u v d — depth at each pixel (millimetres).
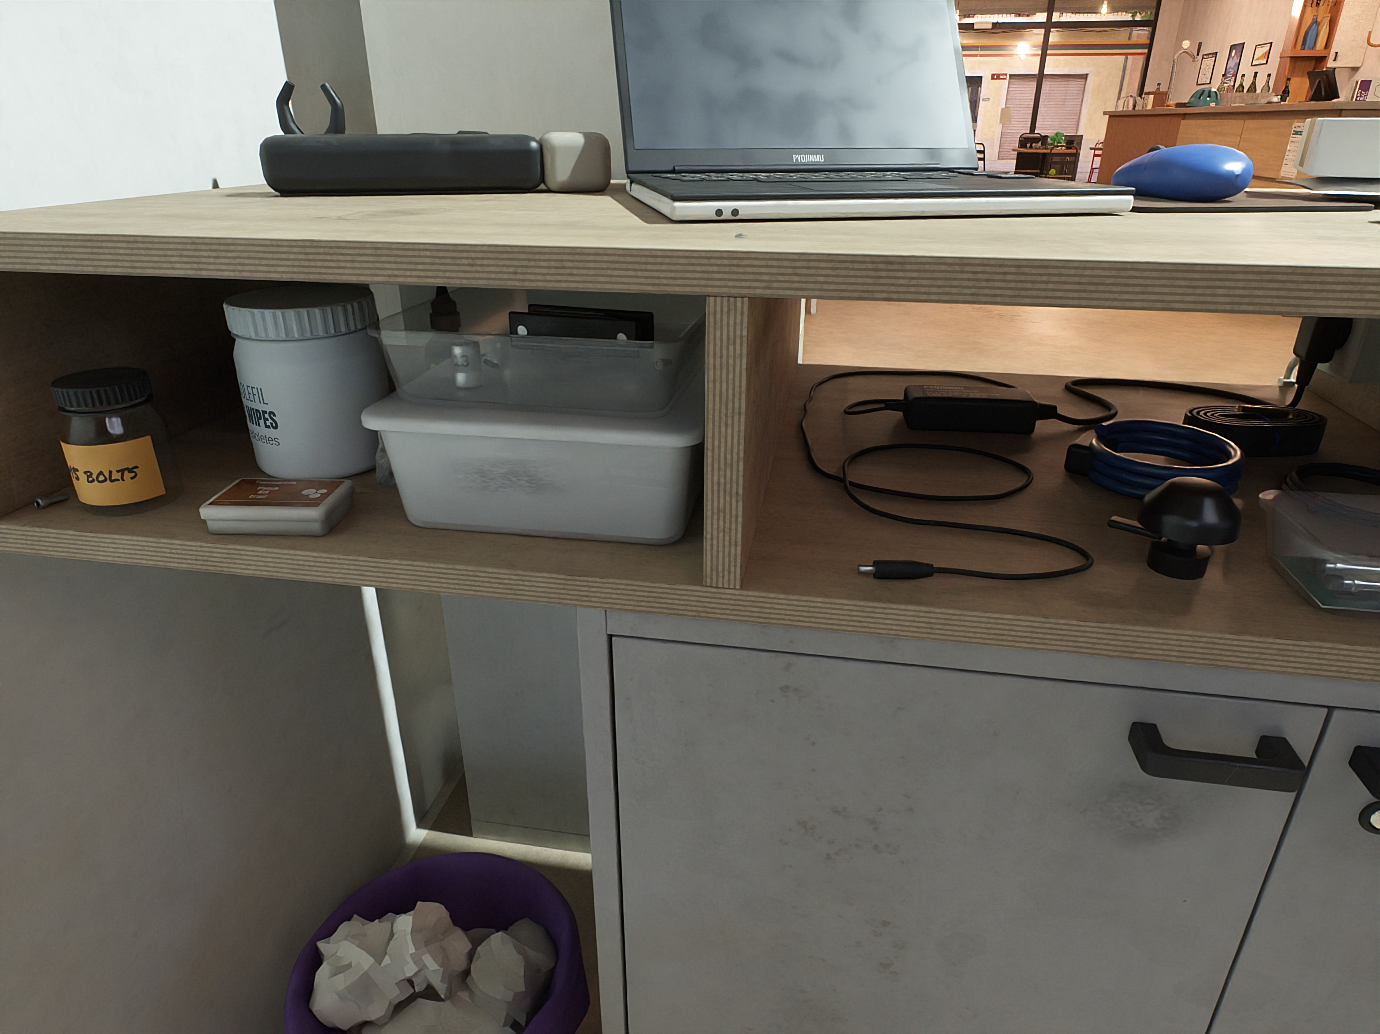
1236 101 8621
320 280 461
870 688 511
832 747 534
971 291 405
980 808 533
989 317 5149
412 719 1380
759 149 722
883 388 868
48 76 680
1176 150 633
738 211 522
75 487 580
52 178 690
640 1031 679
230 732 951
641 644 527
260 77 919
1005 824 535
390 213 577
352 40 1079
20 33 655
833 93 740
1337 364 738
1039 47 13859
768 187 560
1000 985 591
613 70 897
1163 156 636
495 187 729
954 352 4365
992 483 640
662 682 536
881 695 512
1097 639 467
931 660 495
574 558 529
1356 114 4704
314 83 1011
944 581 504
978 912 568
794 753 541
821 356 4285
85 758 763
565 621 1195
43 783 723
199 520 579
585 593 513
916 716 514
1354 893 510
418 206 625
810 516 586
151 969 860
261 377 604
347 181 697
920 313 5253
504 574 518
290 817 1073
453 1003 847
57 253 482
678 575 510
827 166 726
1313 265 377
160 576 833
